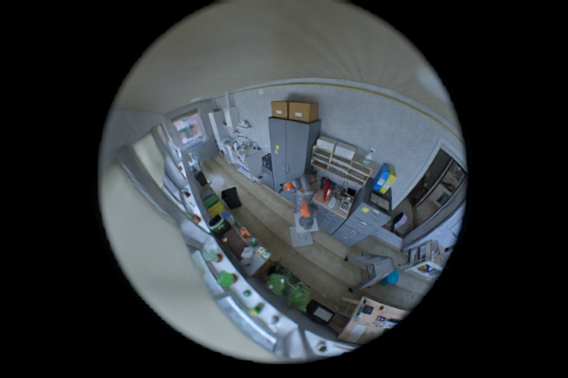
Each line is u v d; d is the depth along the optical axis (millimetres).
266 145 2834
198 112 3398
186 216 823
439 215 719
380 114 941
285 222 2339
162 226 463
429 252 650
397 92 638
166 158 1356
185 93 920
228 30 147
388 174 999
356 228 1399
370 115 1039
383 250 1549
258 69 760
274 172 2486
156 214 465
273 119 1653
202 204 2167
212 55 292
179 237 596
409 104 608
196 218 1220
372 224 1154
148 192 457
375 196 1161
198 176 3174
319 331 468
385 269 837
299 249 1879
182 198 1559
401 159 985
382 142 1096
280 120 1576
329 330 546
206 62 344
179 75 347
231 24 121
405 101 628
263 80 1523
